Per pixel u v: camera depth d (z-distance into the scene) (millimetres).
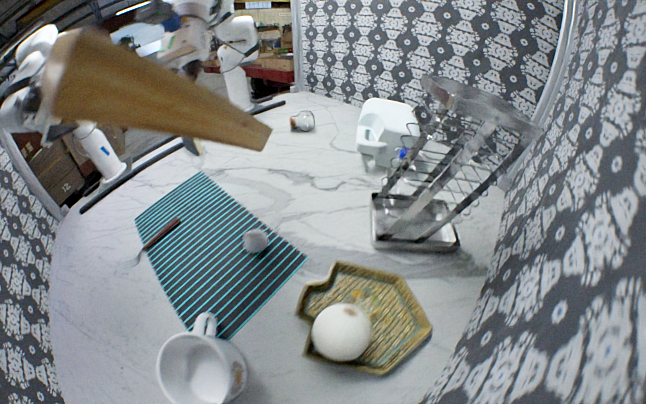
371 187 503
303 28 797
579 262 84
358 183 514
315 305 305
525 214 282
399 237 369
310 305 304
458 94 165
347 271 340
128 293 291
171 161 613
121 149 874
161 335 249
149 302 287
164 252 367
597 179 81
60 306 204
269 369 237
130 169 556
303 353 237
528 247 216
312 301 309
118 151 862
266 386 217
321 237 403
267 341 267
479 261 346
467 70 448
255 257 370
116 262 335
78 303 235
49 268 256
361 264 361
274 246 387
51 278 243
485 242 377
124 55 57
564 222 139
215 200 474
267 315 297
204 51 232
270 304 310
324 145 642
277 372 234
